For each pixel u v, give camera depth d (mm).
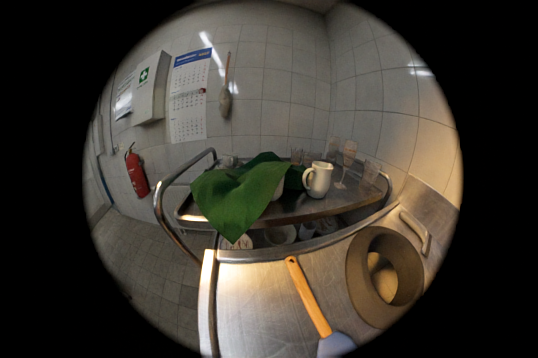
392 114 253
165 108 464
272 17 246
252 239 486
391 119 267
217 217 205
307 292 89
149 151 551
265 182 250
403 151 241
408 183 215
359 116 461
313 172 304
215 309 60
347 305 59
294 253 151
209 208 221
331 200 320
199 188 233
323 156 888
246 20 243
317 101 674
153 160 594
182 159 673
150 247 570
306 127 756
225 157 463
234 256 137
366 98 370
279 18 256
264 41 393
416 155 178
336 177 491
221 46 356
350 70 385
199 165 727
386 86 219
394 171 299
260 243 469
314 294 90
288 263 133
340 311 54
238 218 211
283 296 92
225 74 455
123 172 488
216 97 549
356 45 220
